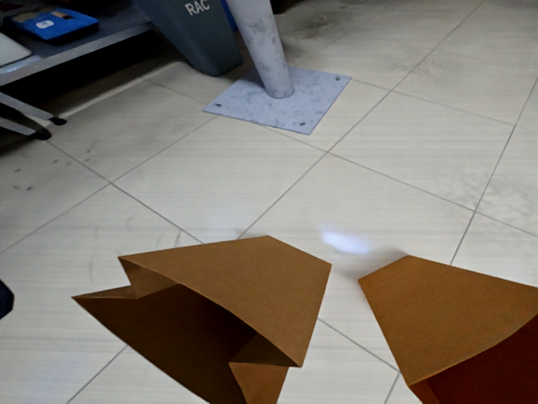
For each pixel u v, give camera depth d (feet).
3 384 1.132
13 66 1.817
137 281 0.499
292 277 0.845
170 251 0.642
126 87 2.602
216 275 0.584
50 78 2.749
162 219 1.632
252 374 0.420
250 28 1.566
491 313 0.524
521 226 1.548
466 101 2.323
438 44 3.020
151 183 1.819
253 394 0.389
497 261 1.416
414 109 2.269
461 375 0.637
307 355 1.170
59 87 2.633
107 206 1.705
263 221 1.608
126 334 0.435
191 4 1.933
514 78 2.535
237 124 2.200
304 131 2.069
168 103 2.414
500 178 1.775
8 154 2.032
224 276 0.597
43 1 2.543
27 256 1.500
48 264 1.467
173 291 0.678
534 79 2.515
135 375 1.140
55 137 2.153
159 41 3.251
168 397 1.090
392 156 1.924
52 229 1.608
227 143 2.056
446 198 1.680
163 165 1.924
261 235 1.549
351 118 2.211
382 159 1.908
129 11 2.435
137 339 0.435
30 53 1.903
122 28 2.189
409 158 1.907
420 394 0.414
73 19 1.977
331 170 1.853
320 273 1.097
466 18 3.472
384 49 2.974
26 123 2.279
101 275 1.420
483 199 1.673
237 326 0.641
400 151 1.954
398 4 3.842
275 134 2.108
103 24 2.253
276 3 3.504
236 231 1.567
